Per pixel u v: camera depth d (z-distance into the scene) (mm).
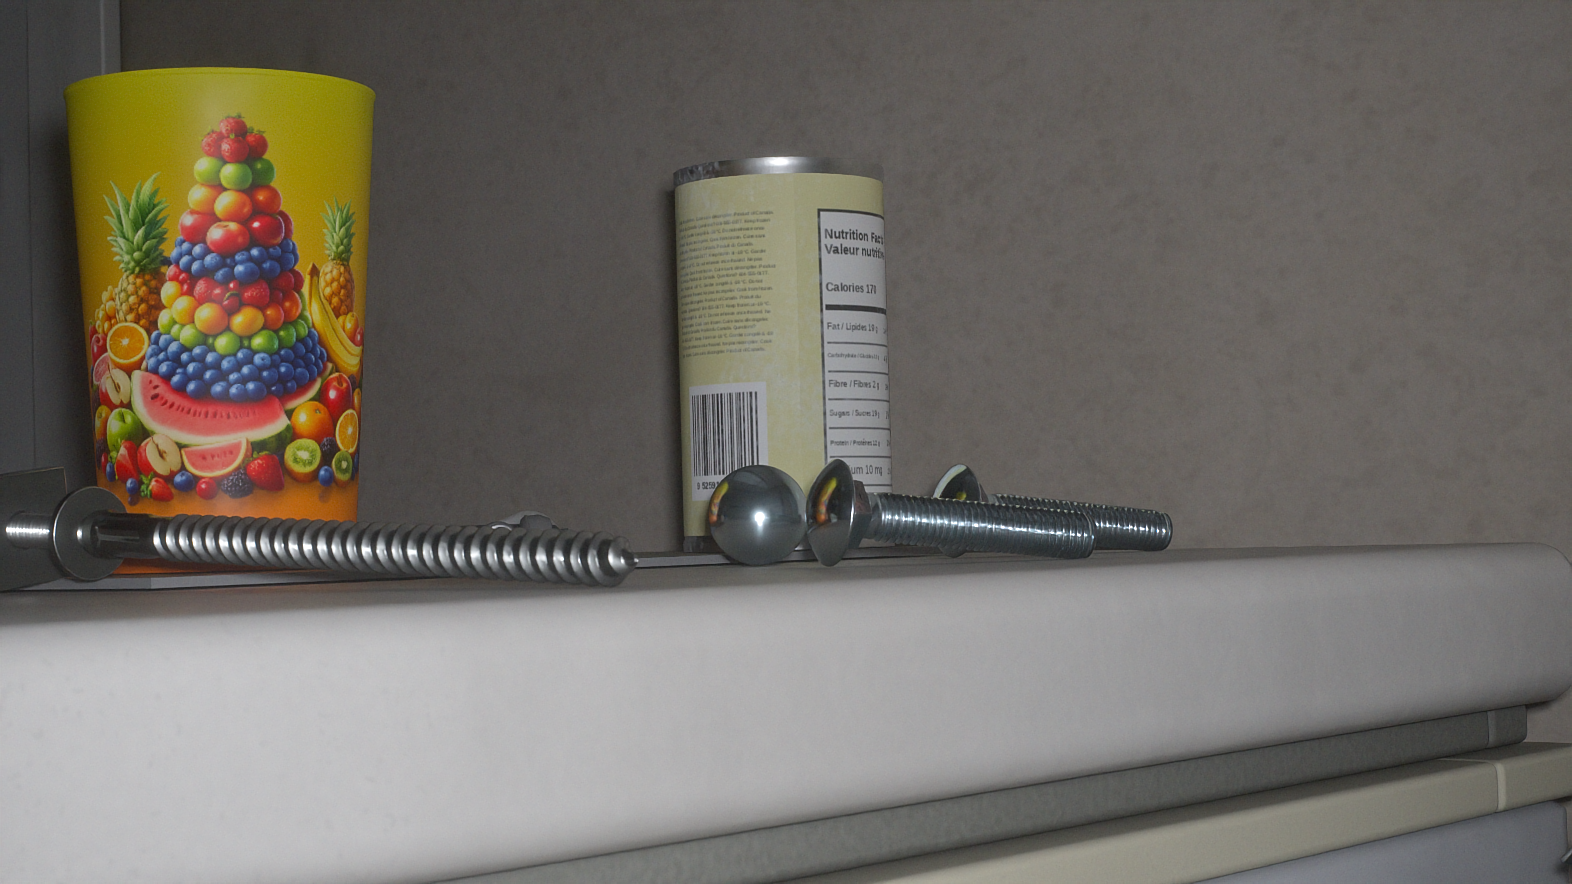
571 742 419
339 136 656
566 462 1131
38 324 1384
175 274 637
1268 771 610
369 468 1220
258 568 641
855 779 475
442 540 498
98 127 644
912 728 487
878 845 498
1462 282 850
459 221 1179
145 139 637
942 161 994
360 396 673
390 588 529
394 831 391
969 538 636
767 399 777
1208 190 915
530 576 485
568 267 1131
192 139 636
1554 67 830
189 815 363
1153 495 929
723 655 448
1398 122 866
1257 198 902
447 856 401
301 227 647
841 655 472
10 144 1427
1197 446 917
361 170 667
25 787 343
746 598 460
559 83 1136
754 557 675
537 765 414
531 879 429
